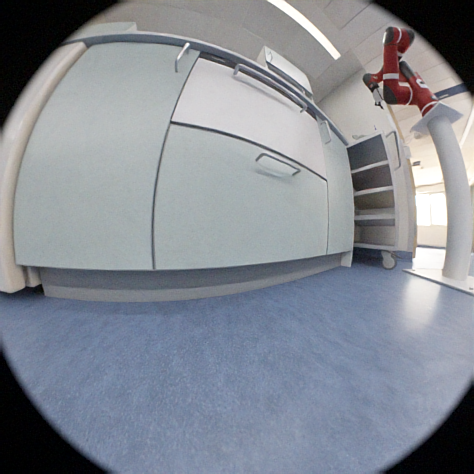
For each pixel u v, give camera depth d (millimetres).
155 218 191
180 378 90
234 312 250
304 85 605
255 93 252
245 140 261
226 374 106
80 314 114
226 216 252
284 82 278
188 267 224
